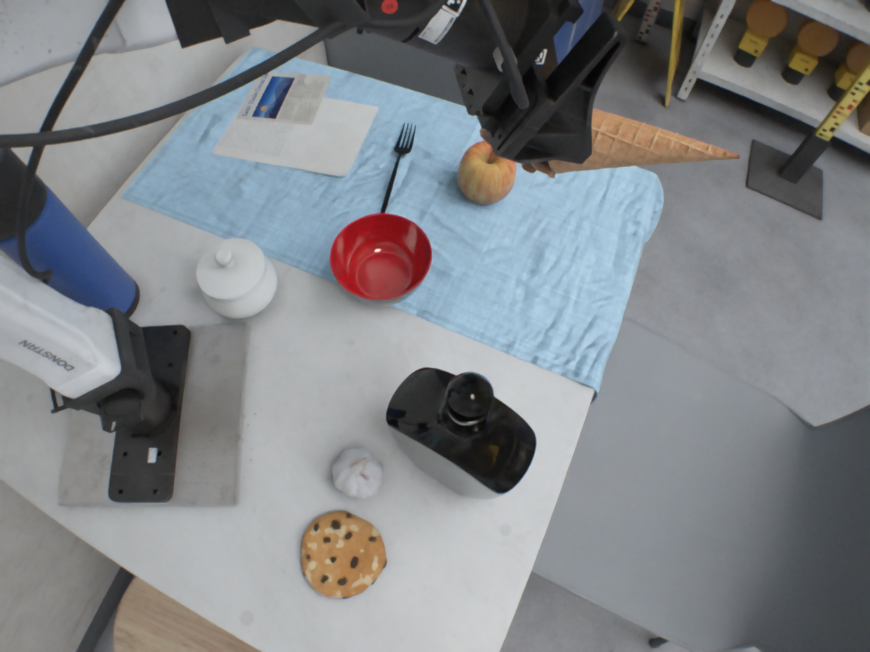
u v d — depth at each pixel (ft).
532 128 0.944
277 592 1.580
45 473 1.709
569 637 3.610
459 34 0.839
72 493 1.647
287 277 2.058
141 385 1.395
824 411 4.348
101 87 1.990
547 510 1.701
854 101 4.317
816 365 4.541
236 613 1.548
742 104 6.028
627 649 3.566
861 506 2.105
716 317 4.737
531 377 1.897
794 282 4.923
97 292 1.752
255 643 1.512
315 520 1.651
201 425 1.762
